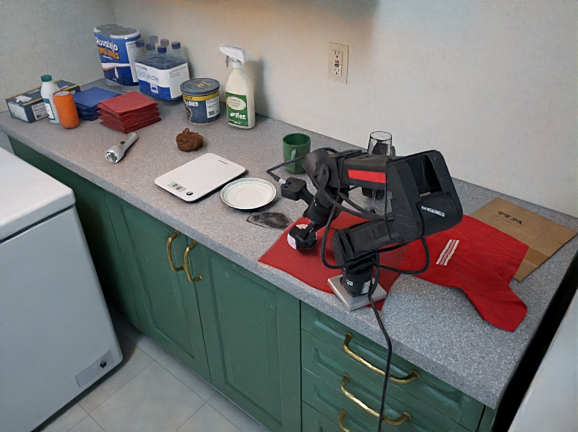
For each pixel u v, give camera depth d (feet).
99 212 5.577
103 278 6.496
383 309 3.302
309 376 4.237
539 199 4.223
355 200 4.371
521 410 2.666
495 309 3.246
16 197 4.937
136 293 5.977
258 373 4.847
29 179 5.217
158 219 4.728
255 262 3.734
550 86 3.771
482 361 2.943
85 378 6.105
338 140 5.321
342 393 4.026
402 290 3.442
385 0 4.301
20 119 5.983
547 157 4.022
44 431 5.891
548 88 3.786
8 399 5.351
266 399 4.994
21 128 5.792
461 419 3.237
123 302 6.420
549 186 4.118
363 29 4.563
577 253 3.888
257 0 5.207
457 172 4.606
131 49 6.321
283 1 4.998
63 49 6.562
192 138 5.250
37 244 4.969
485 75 4.042
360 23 4.555
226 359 5.222
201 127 5.684
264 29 5.324
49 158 5.802
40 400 5.692
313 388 4.295
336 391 4.068
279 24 5.162
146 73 6.161
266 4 5.154
